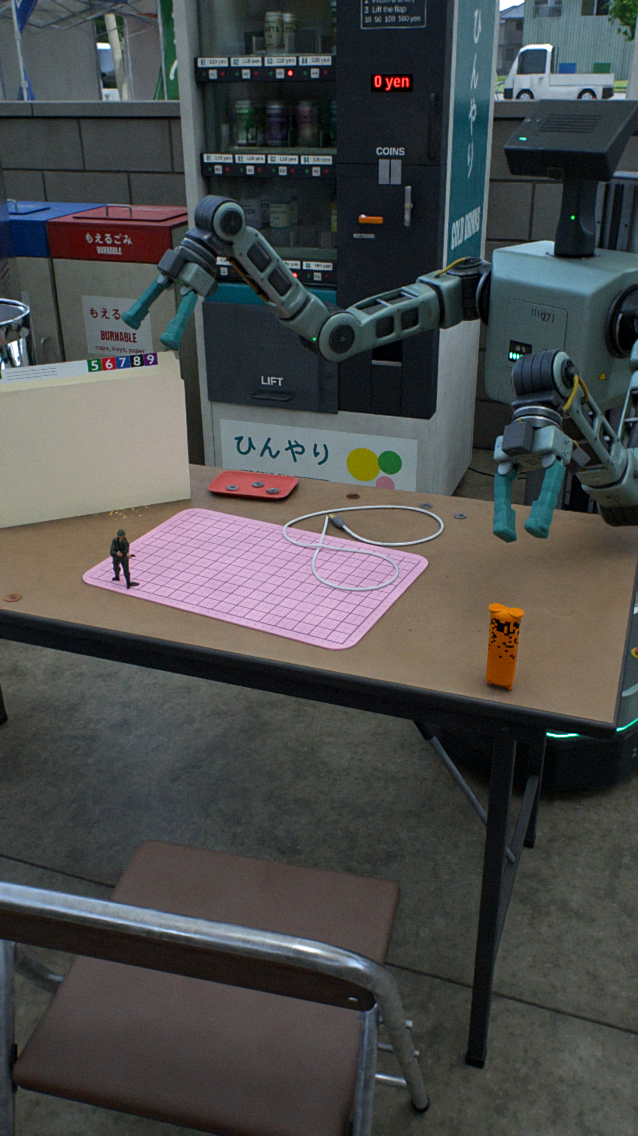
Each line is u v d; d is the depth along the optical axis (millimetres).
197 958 843
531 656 1246
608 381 1702
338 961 756
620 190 1757
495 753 1231
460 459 3382
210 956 824
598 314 1651
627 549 1514
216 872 1268
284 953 755
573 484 2039
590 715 1132
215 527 1600
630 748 2014
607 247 1816
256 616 1341
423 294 1836
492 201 3465
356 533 1579
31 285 3399
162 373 1578
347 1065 1022
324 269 2779
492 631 1149
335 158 2635
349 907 1213
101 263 3269
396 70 2460
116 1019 1075
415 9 2385
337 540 1551
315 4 3066
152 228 3152
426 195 2568
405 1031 940
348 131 2564
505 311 1787
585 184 1663
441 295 1854
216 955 821
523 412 1234
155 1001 1094
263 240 1605
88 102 3795
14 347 1658
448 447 3153
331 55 2526
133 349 3371
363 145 2567
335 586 1407
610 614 1338
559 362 1239
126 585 1426
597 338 1670
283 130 2834
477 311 1868
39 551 1535
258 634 1303
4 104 3917
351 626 1313
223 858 1290
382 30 2431
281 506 1679
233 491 1733
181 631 1313
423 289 1848
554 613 1342
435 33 2394
